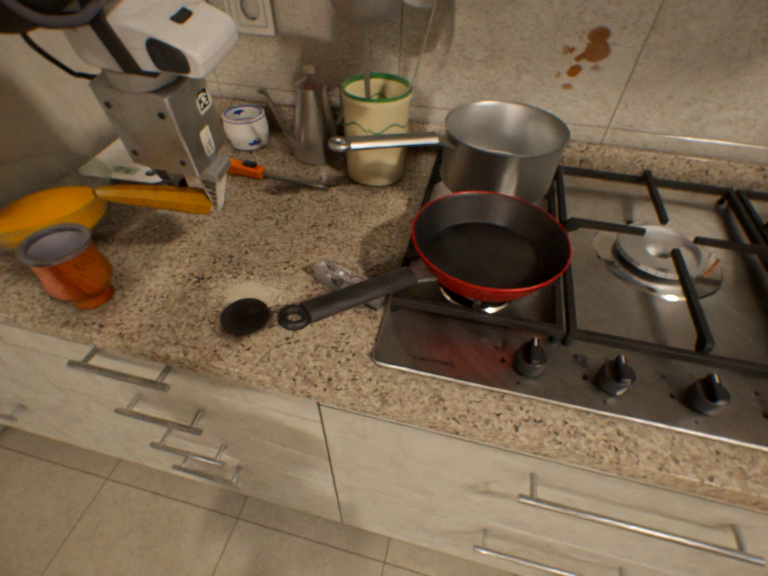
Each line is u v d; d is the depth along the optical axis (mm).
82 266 493
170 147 390
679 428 431
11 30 233
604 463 422
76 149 781
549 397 455
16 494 1235
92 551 1137
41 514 1199
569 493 589
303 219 681
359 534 1170
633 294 563
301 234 654
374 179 735
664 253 621
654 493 524
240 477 1000
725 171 733
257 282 580
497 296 463
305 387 468
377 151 694
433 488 716
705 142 723
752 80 643
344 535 1168
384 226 670
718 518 530
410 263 601
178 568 1112
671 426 433
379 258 617
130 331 519
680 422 436
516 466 569
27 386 890
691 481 404
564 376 473
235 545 1150
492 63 717
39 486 1251
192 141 391
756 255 621
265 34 770
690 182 762
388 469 703
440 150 776
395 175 743
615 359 456
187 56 305
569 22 649
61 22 243
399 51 741
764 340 511
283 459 810
